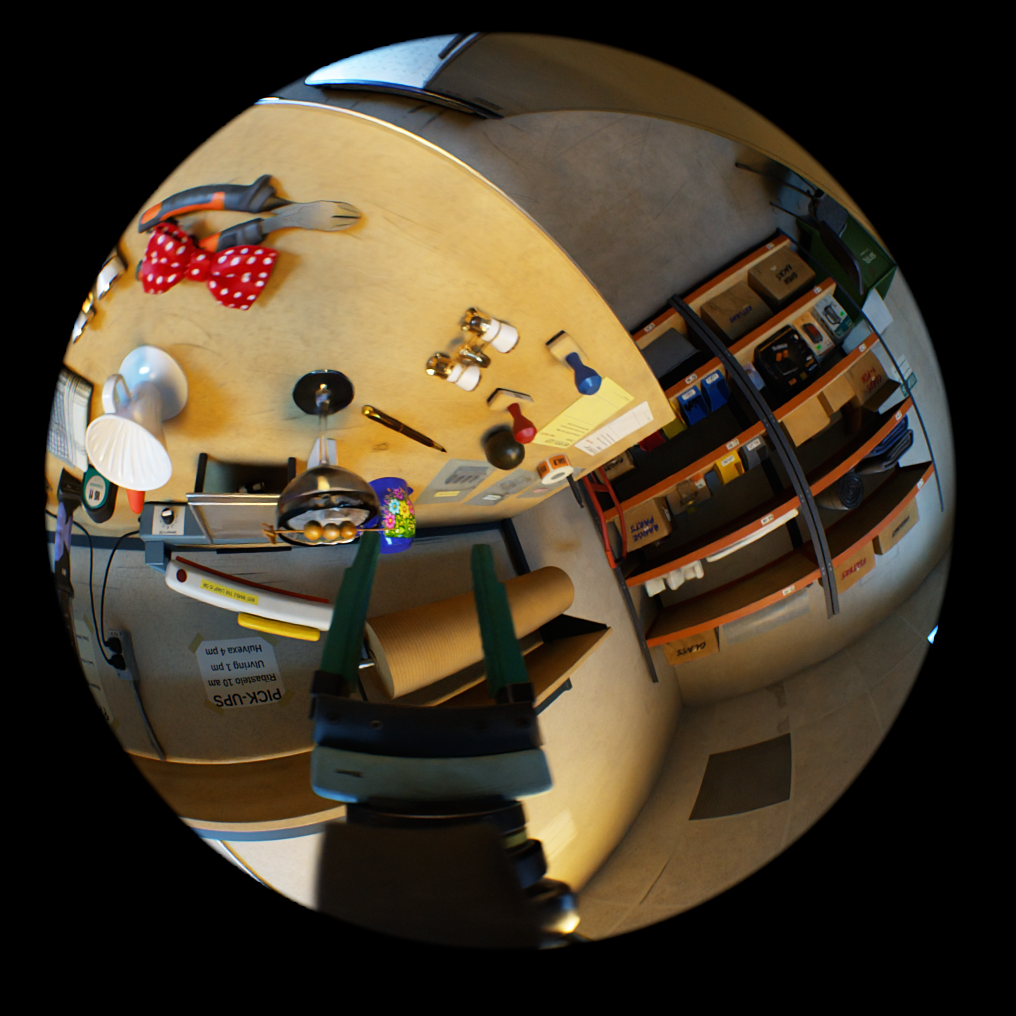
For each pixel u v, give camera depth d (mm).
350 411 301
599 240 873
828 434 962
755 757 583
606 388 447
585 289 244
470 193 125
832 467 855
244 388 192
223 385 172
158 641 188
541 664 695
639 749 984
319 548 598
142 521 174
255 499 253
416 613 494
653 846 384
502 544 1069
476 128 332
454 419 399
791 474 886
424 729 69
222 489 294
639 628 1446
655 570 1417
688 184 509
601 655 1157
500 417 436
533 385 385
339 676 80
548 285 231
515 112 201
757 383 1163
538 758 66
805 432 844
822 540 733
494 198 133
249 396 204
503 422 453
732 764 709
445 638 471
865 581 636
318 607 381
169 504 230
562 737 769
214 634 314
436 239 156
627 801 720
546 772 62
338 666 85
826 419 725
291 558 534
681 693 1625
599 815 601
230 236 61
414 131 295
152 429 89
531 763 64
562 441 596
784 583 967
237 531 299
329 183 78
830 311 543
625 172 520
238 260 75
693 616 1434
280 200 65
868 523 563
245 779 136
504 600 144
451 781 54
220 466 256
